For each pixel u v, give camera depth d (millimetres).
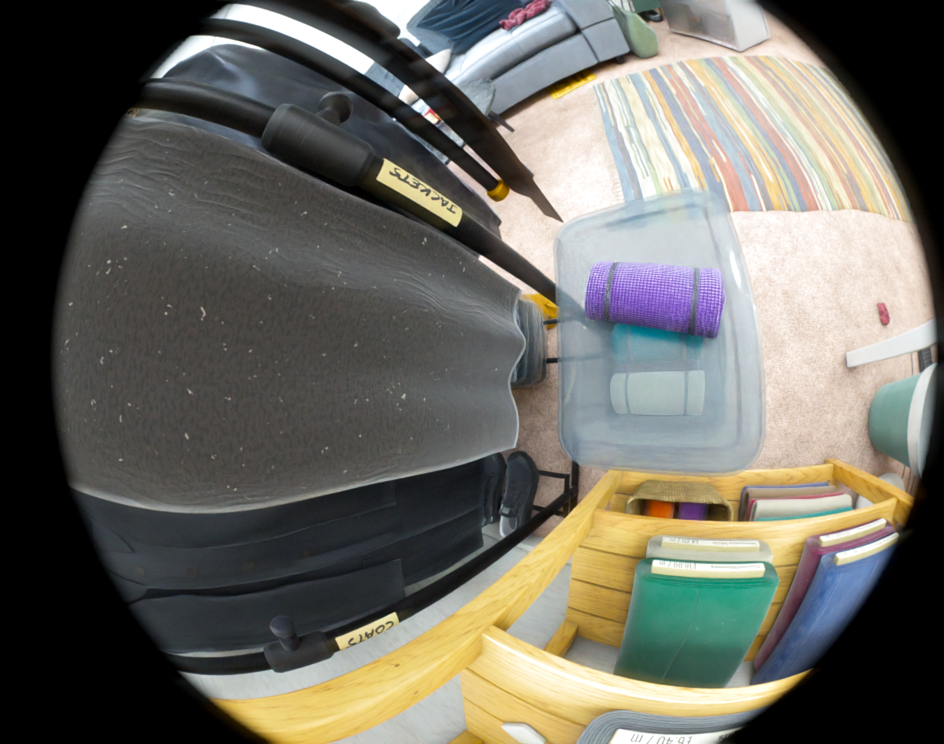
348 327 137
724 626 142
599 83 845
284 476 98
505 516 702
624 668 196
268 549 283
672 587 202
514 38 701
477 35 830
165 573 112
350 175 147
